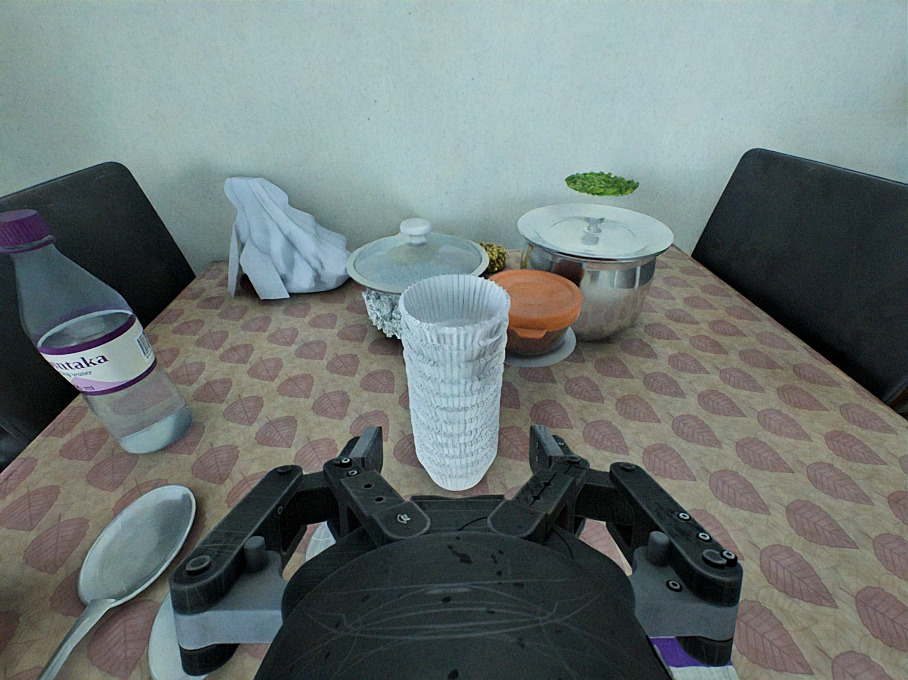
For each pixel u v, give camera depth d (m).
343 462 0.142
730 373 0.455
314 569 0.093
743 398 0.422
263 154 0.668
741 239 0.651
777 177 0.596
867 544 0.295
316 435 0.385
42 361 0.429
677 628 0.092
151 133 0.636
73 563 0.288
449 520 0.112
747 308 0.572
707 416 0.402
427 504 0.120
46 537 0.304
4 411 0.390
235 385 0.444
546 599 0.054
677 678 0.231
